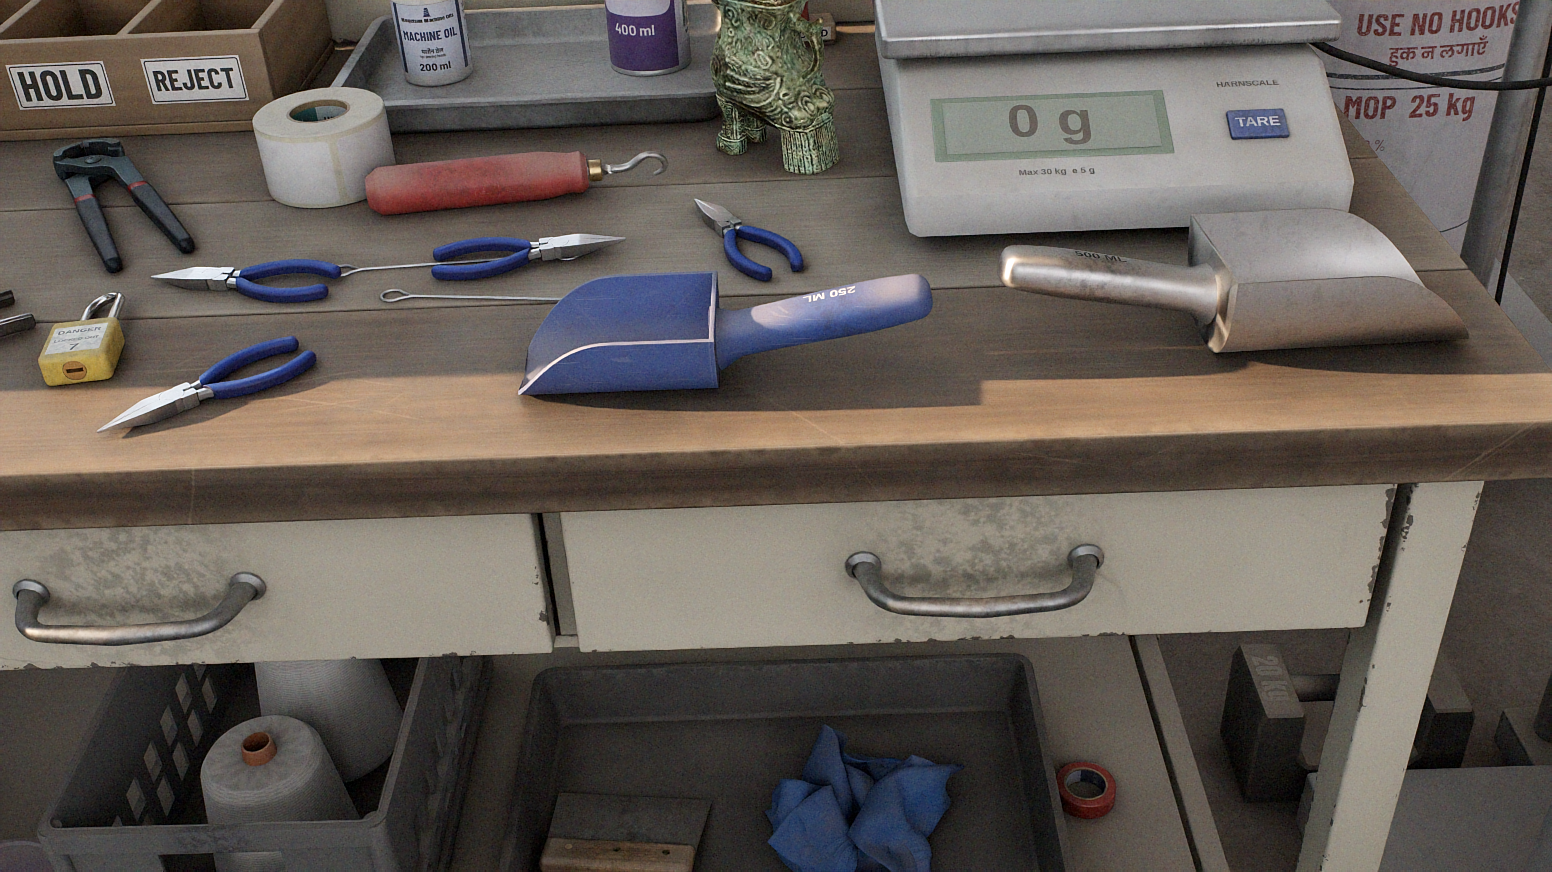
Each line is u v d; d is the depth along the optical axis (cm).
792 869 136.8
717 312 83.7
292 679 141.3
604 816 144.0
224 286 96.3
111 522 82.4
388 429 82.4
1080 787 145.7
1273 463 80.2
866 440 79.7
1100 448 79.7
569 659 163.7
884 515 85.8
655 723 154.8
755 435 80.5
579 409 83.3
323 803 132.0
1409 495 85.4
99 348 87.3
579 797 146.5
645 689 154.1
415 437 81.7
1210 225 87.9
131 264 100.2
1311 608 89.7
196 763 150.1
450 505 81.7
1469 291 89.9
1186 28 98.3
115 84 116.2
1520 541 204.6
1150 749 149.4
